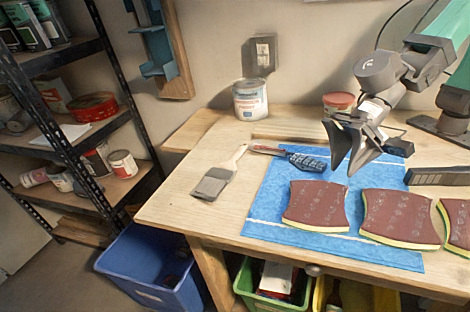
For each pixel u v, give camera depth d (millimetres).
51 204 1271
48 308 1317
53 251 1599
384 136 550
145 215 587
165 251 1446
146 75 960
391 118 814
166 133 1274
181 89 1031
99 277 1426
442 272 422
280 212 550
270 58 838
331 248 470
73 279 1432
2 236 1381
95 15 955
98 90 1228
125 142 1419
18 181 1415
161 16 848
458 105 622
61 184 1259
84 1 911
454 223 465
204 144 801
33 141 1005
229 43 892
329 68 844
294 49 839
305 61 853
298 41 820
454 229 455
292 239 494
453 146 674
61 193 1286
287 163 679
